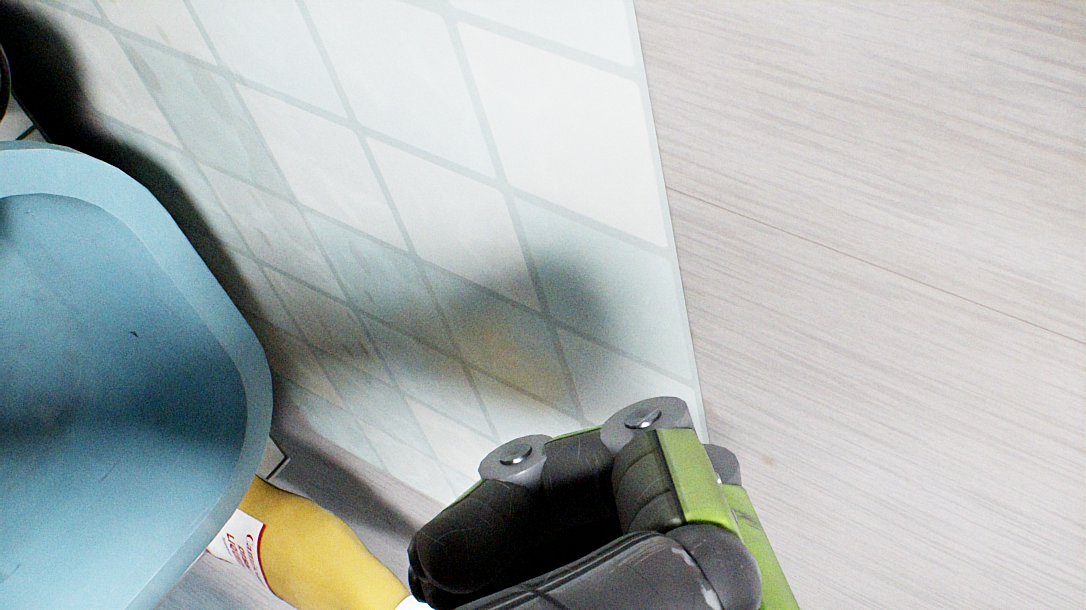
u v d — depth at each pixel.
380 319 0.577
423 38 0.366
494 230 0.437
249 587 1.193
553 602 0.127
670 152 0.339
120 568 0.603
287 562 0.680
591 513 0.172
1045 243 0.282
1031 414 0.337
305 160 0.484
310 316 0.635
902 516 0.429
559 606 0.127
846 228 0.320
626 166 0.356
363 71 0.402
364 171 0.461
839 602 0.524
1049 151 0.260
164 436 0.628
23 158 0.453
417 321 0.551
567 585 0.130
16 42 0.570
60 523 0.613
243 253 0.618
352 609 0.677
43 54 0.562
